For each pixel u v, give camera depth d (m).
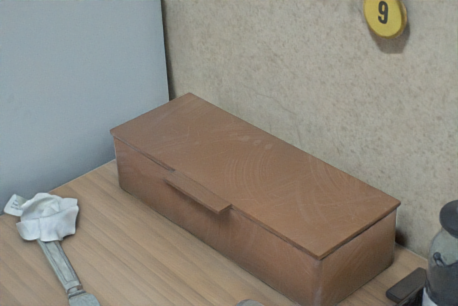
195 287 0.766
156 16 0.933
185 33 0.941
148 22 0.929
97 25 0.886
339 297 0.738
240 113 0.925
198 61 0.943
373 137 0.795
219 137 0.839
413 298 0.719
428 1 0.692
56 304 0.756
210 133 0.846
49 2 0.838
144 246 0.814
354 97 0.793
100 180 0.903
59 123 0.900
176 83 0.989
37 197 0.839
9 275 0.789
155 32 0.940
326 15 0.778
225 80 0.921
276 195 0.761
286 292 0.745
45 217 0.821
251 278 0.773
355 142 0.814
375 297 0.747
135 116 0.966
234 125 0.856
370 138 0.798
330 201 0.751
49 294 0.766
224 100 0.936
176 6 0.934
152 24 0.934
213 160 0.808
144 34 0.931
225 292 0.759
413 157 0.768
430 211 0.779
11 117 0.858
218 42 0.905
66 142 0.915
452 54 0.695
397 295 0.719
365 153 0.810
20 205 0.848
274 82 0.865
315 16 0.789
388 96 0.762
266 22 0.840
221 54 0.909
